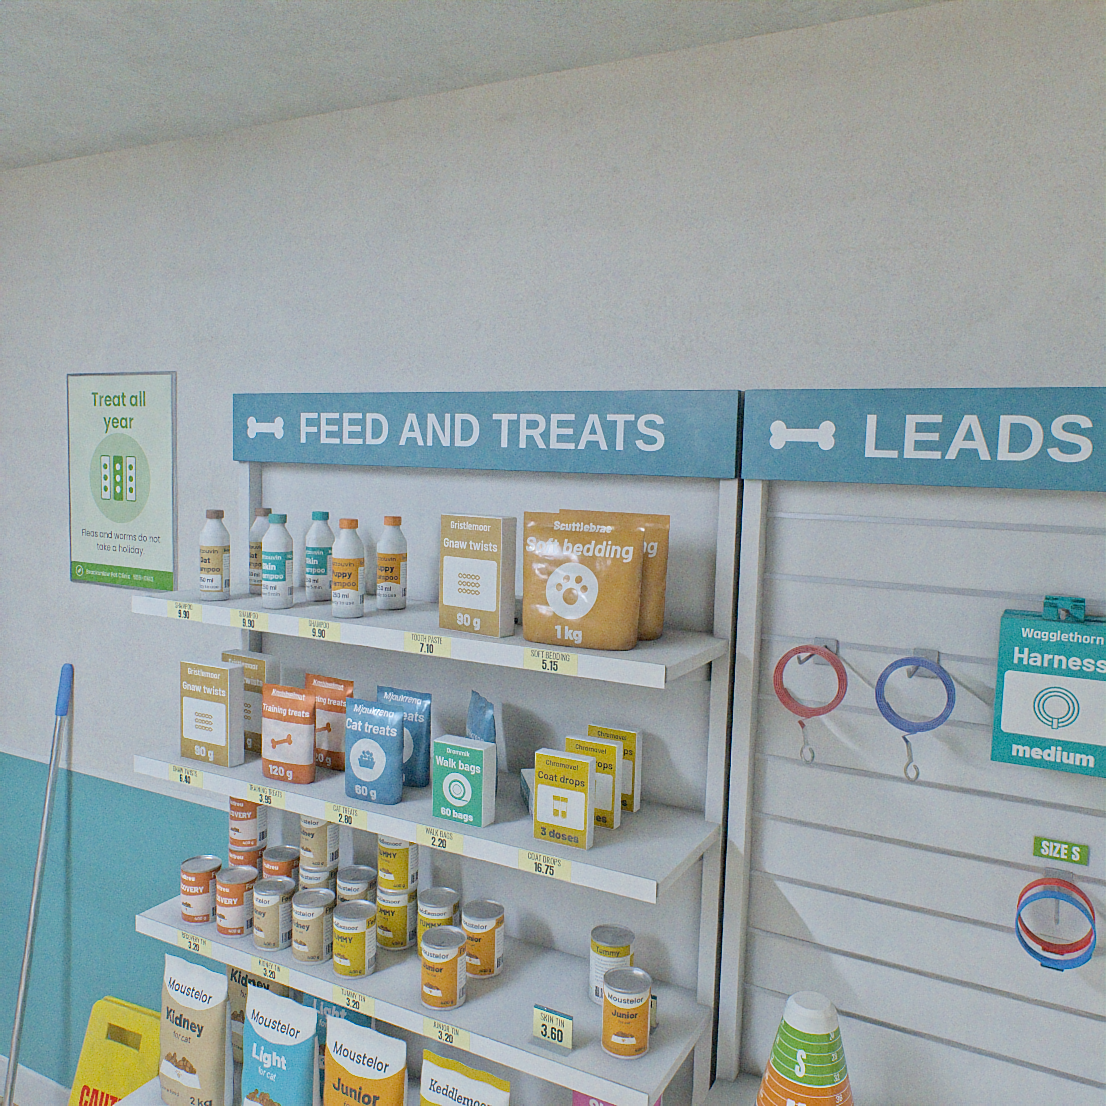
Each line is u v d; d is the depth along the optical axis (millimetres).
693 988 1715
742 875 1618
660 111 1667
